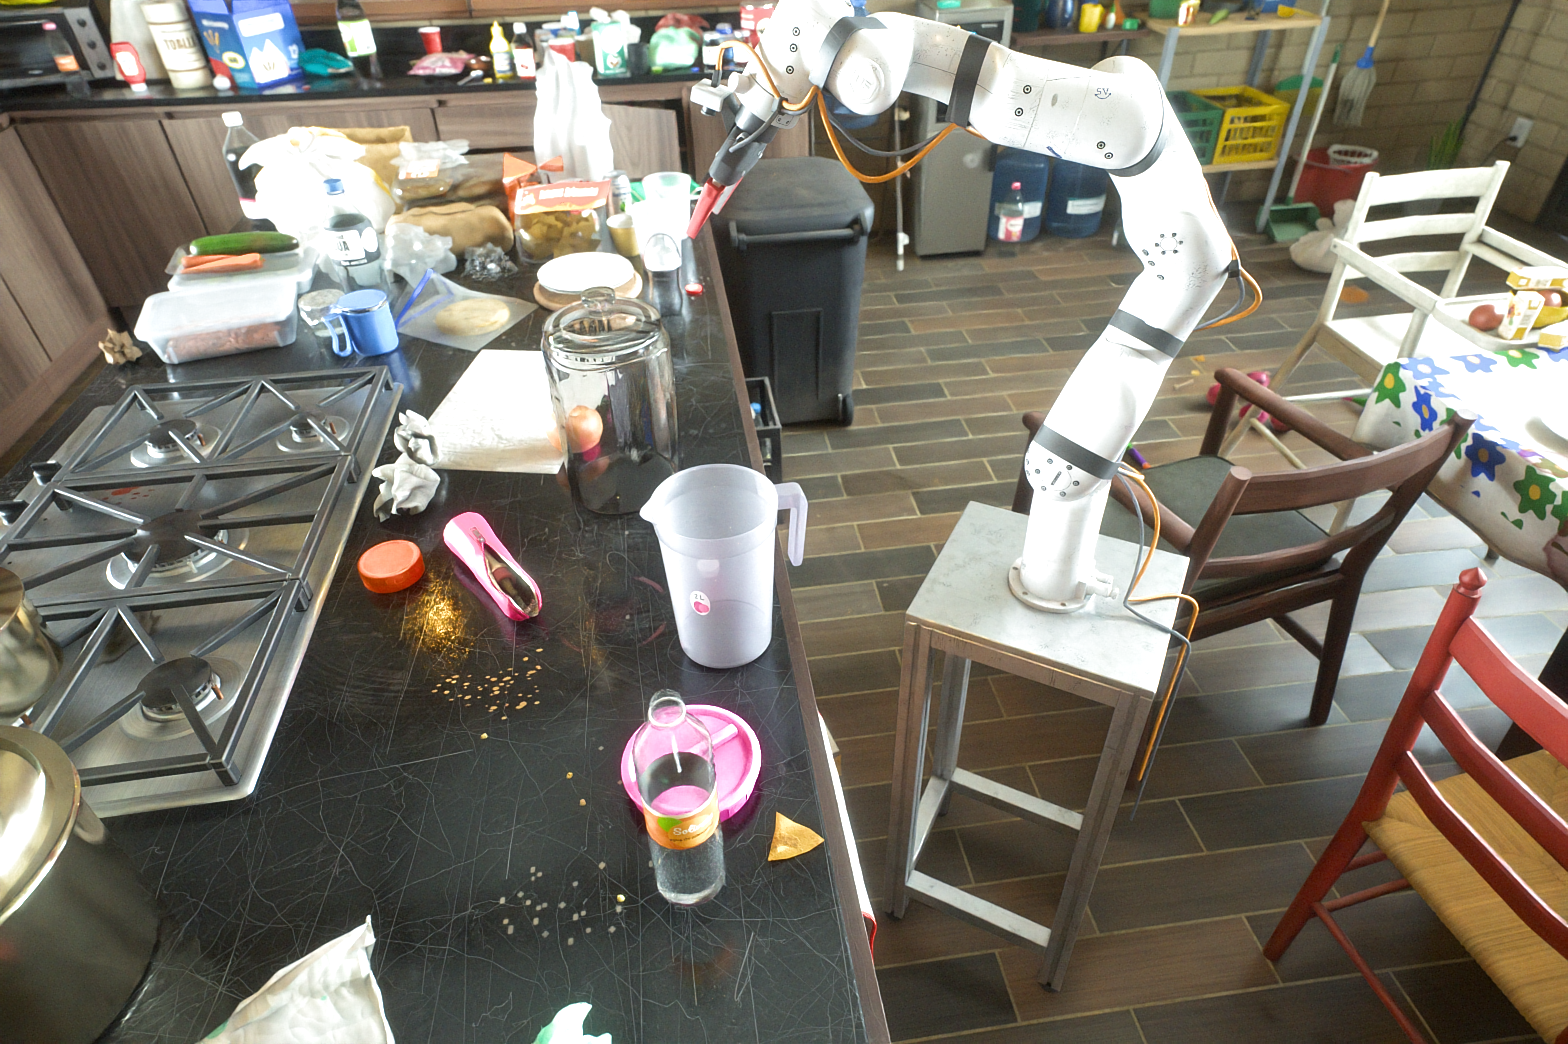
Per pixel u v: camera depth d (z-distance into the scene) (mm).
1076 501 1226
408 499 1362
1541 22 4398
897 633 2451
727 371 1711
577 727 1058
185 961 858
